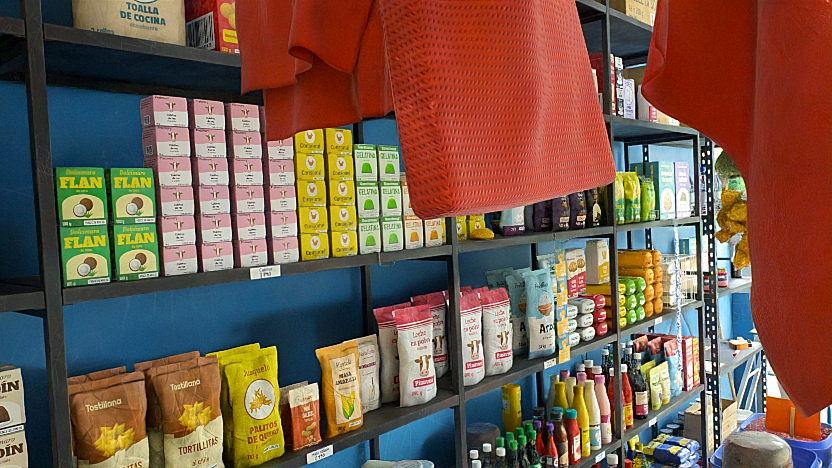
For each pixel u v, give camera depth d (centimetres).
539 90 74.3
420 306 186.0
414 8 64.1
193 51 128.5
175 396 129.4
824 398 54.2
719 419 356.8
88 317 153.2
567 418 244.8
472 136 67.4
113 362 157.4
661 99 74.7
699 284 337.7
